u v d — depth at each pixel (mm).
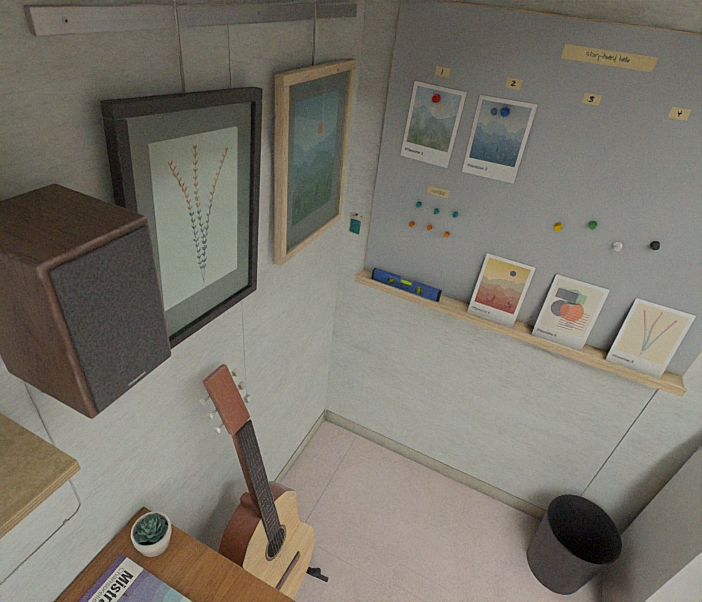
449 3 1140
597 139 1144
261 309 1280
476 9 1121
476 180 1328
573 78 1103
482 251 1429
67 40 574
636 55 1029
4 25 508
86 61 604
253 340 1299
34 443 539
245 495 1284
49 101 579
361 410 2094
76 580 930
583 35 1054
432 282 1567
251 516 1259
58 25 547
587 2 1032
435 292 1521
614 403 1503
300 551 1489
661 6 981
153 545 942
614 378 1459
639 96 1064
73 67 592
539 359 1546
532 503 1902
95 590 912
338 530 1809
